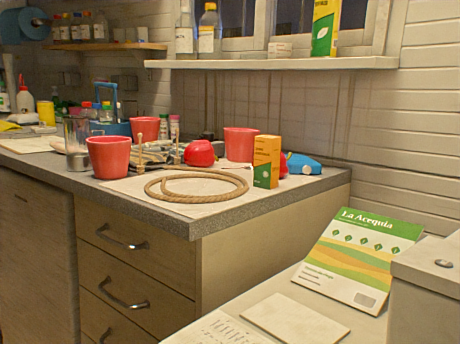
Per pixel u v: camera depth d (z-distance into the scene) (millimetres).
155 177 1036
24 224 1326
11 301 1514
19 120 1884
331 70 1166
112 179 1019
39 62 2391
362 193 1165
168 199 838
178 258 837
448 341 491
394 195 1106
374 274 795
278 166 950
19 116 1897
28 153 1306
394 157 1089
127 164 1039
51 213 1179
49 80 2351
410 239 837
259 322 697
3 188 1396
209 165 1144
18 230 1369
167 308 892
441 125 1005
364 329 700
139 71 1777
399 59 1040
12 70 2548
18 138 1545
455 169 1001
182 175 1027
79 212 1103
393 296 525
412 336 518
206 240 780
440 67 990
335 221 932
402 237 846
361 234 881
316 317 716
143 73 1761
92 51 2001
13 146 1400
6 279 1516
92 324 1152
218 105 1489
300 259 1053
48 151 1344
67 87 2229
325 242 891
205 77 1510
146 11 1677
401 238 844
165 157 1186
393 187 1105
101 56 1958
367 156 1137
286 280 847
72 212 1137
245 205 848
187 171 1103
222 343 636
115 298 958
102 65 1964
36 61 2413
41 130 1699
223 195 863
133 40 1768
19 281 1433
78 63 2067
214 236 795
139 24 1722
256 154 943
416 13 1006
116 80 1810
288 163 1094
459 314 477
